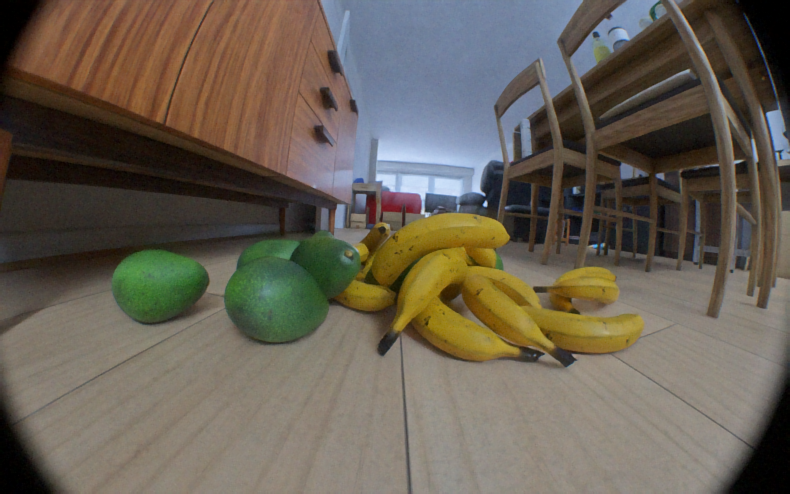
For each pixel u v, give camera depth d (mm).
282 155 451
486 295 170
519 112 3400
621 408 68
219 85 218
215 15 155
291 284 144
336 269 192
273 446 66
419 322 175
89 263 202
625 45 300
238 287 125
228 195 695
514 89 761
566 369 122
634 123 298
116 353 75
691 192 448
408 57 2425
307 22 405
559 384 108
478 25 1674
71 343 52
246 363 122
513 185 2791
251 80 285
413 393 116
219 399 83
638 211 1444
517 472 54
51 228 130
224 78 223
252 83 290
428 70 2677
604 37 1154
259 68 295
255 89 303
